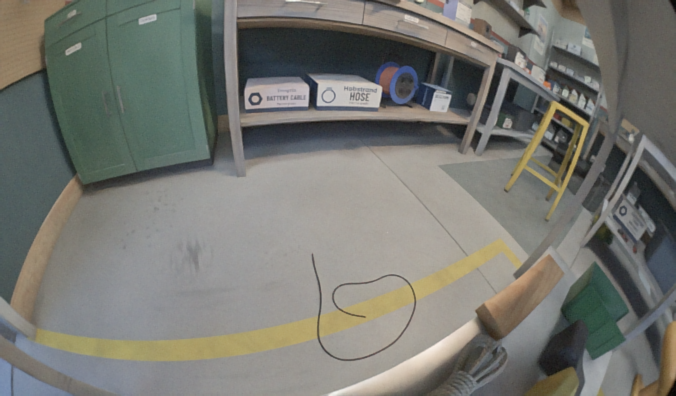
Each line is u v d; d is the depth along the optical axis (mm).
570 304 303
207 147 919
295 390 387
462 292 618
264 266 655
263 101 962
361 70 1448
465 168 1303
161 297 505
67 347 242
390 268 689
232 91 751
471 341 294
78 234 573
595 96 1427
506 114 1554
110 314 403
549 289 353
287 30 1122
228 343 453
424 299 602
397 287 634
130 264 557
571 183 1354
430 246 772
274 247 716
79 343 279
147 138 773
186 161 918
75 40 338
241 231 752
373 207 918
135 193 831
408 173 1162
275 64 1241
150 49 563
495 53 987
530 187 1248
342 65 1384
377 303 589
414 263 709
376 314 562
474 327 342
